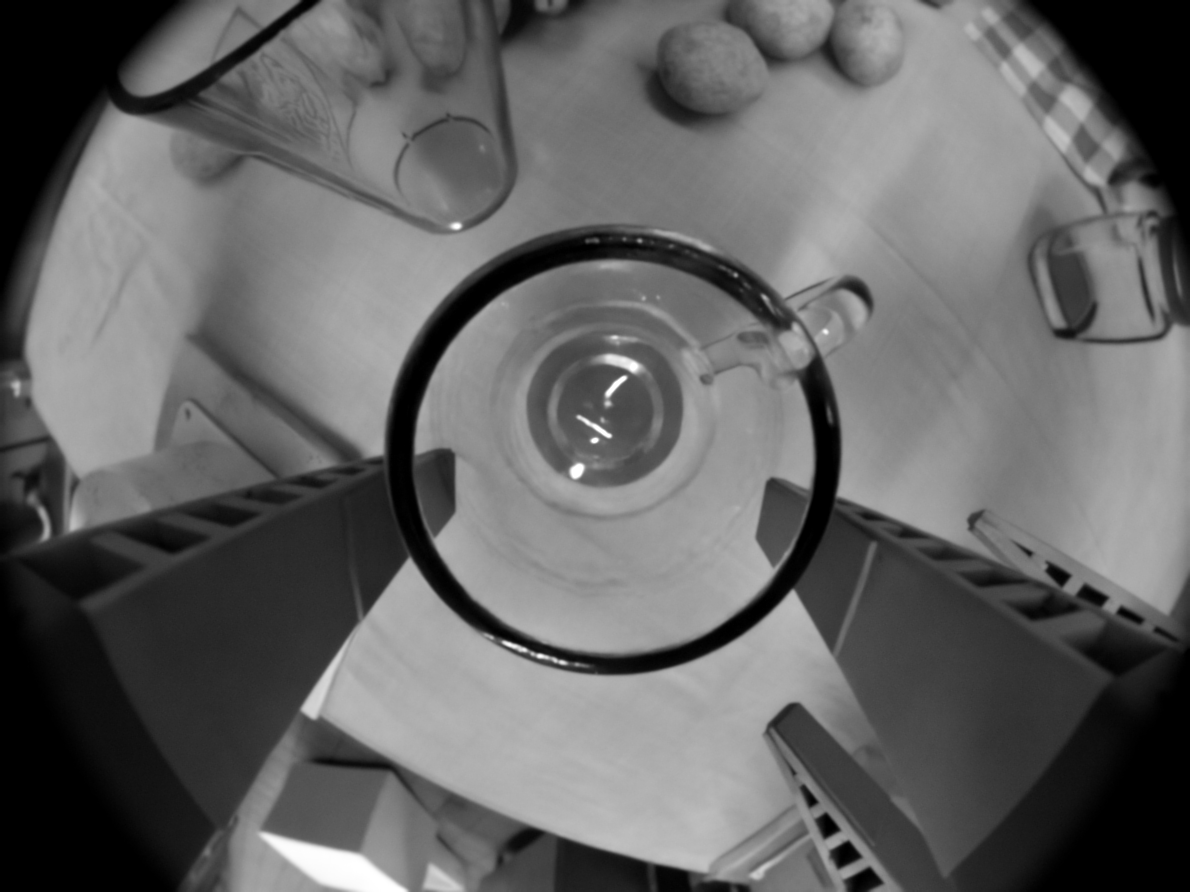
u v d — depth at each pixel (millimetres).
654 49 159
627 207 177
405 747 234
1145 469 208
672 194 176
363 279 181
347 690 225
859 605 61
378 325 185
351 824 995
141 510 108
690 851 262
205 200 166
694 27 125
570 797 243
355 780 1186
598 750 233
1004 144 162
